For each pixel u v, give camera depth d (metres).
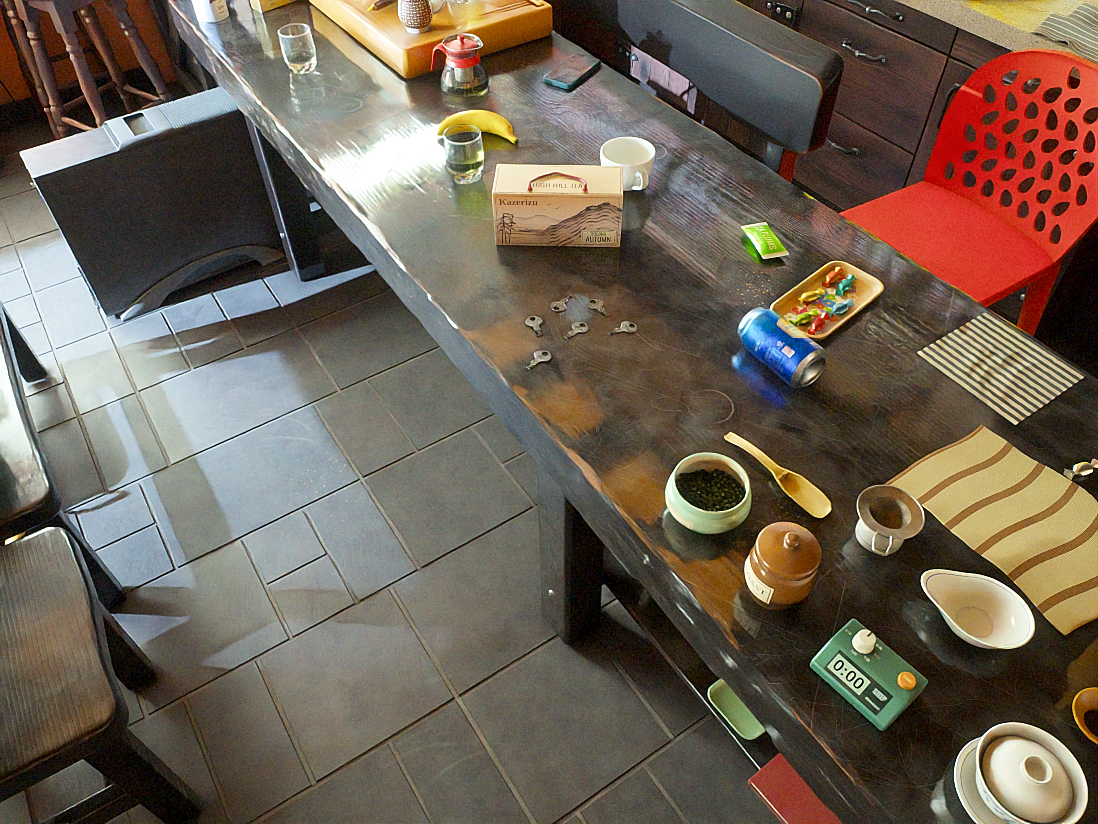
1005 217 1.934
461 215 1.449
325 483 1.994
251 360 2.282
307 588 1.803
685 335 1.235
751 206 1.454
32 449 1.489
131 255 2.315
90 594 1.297
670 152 1.576
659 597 1.038
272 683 1.660
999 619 0.909
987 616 0.916
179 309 2.431
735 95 1.674
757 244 1.356
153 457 2.057
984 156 1.941
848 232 1.399
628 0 1.827
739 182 1.504
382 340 2.327
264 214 2.476
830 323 1.242
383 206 1.472
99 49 2.794
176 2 2.091
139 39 2.662
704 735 1.577
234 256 2.503
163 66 3.332
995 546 0.981
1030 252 1.854
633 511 1.025
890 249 1.366
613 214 1.333
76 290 2.498
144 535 1.902
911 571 0.962
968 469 1.059
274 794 1.517
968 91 1.910
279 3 2.055
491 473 2.006
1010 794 0.740
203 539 1.892
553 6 2.185
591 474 1.067
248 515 1.935
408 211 1.460
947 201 1.991
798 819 1.298
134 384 2.232
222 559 1.856
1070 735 0.832
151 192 2.240
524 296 1.301
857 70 2.306
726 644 0.923
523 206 1.331
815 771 0.871
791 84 1.540
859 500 0.970
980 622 0.912
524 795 1.510
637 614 1.561
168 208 2.294
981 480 1.047
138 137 2.140
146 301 2.409
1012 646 0.860
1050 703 0.854
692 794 1.506
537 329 1.247
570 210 1.332
